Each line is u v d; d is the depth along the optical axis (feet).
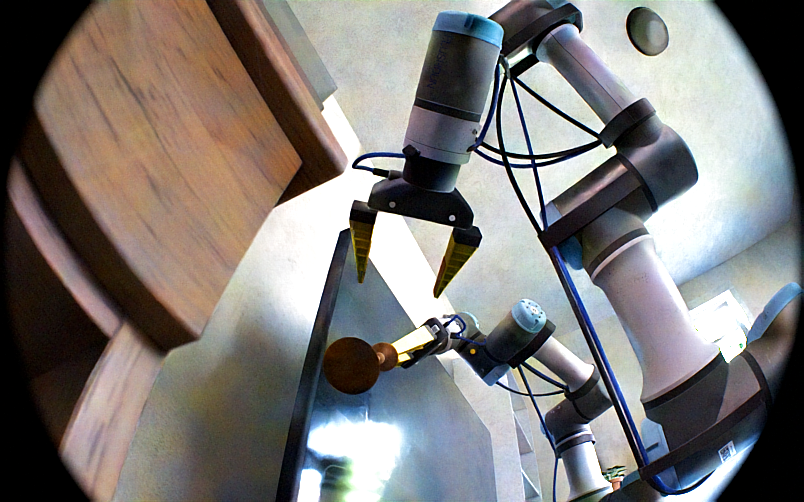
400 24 4.907
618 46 4.749
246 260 2.452
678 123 5.424
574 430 1.846
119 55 0.232
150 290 0.239
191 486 1.259
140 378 0.246
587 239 0.973
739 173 5.811
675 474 0.567
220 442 1.595
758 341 0.578
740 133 5.208
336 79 5.472
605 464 5.717
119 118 0.234
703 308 7.063
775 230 6.623
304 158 0.583
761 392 0.473
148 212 0.255
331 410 1.382
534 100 5.561
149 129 0.272
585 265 1.010
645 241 0.873
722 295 6.810
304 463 1.087
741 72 4.314
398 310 2.555
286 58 0.517
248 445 1.772
